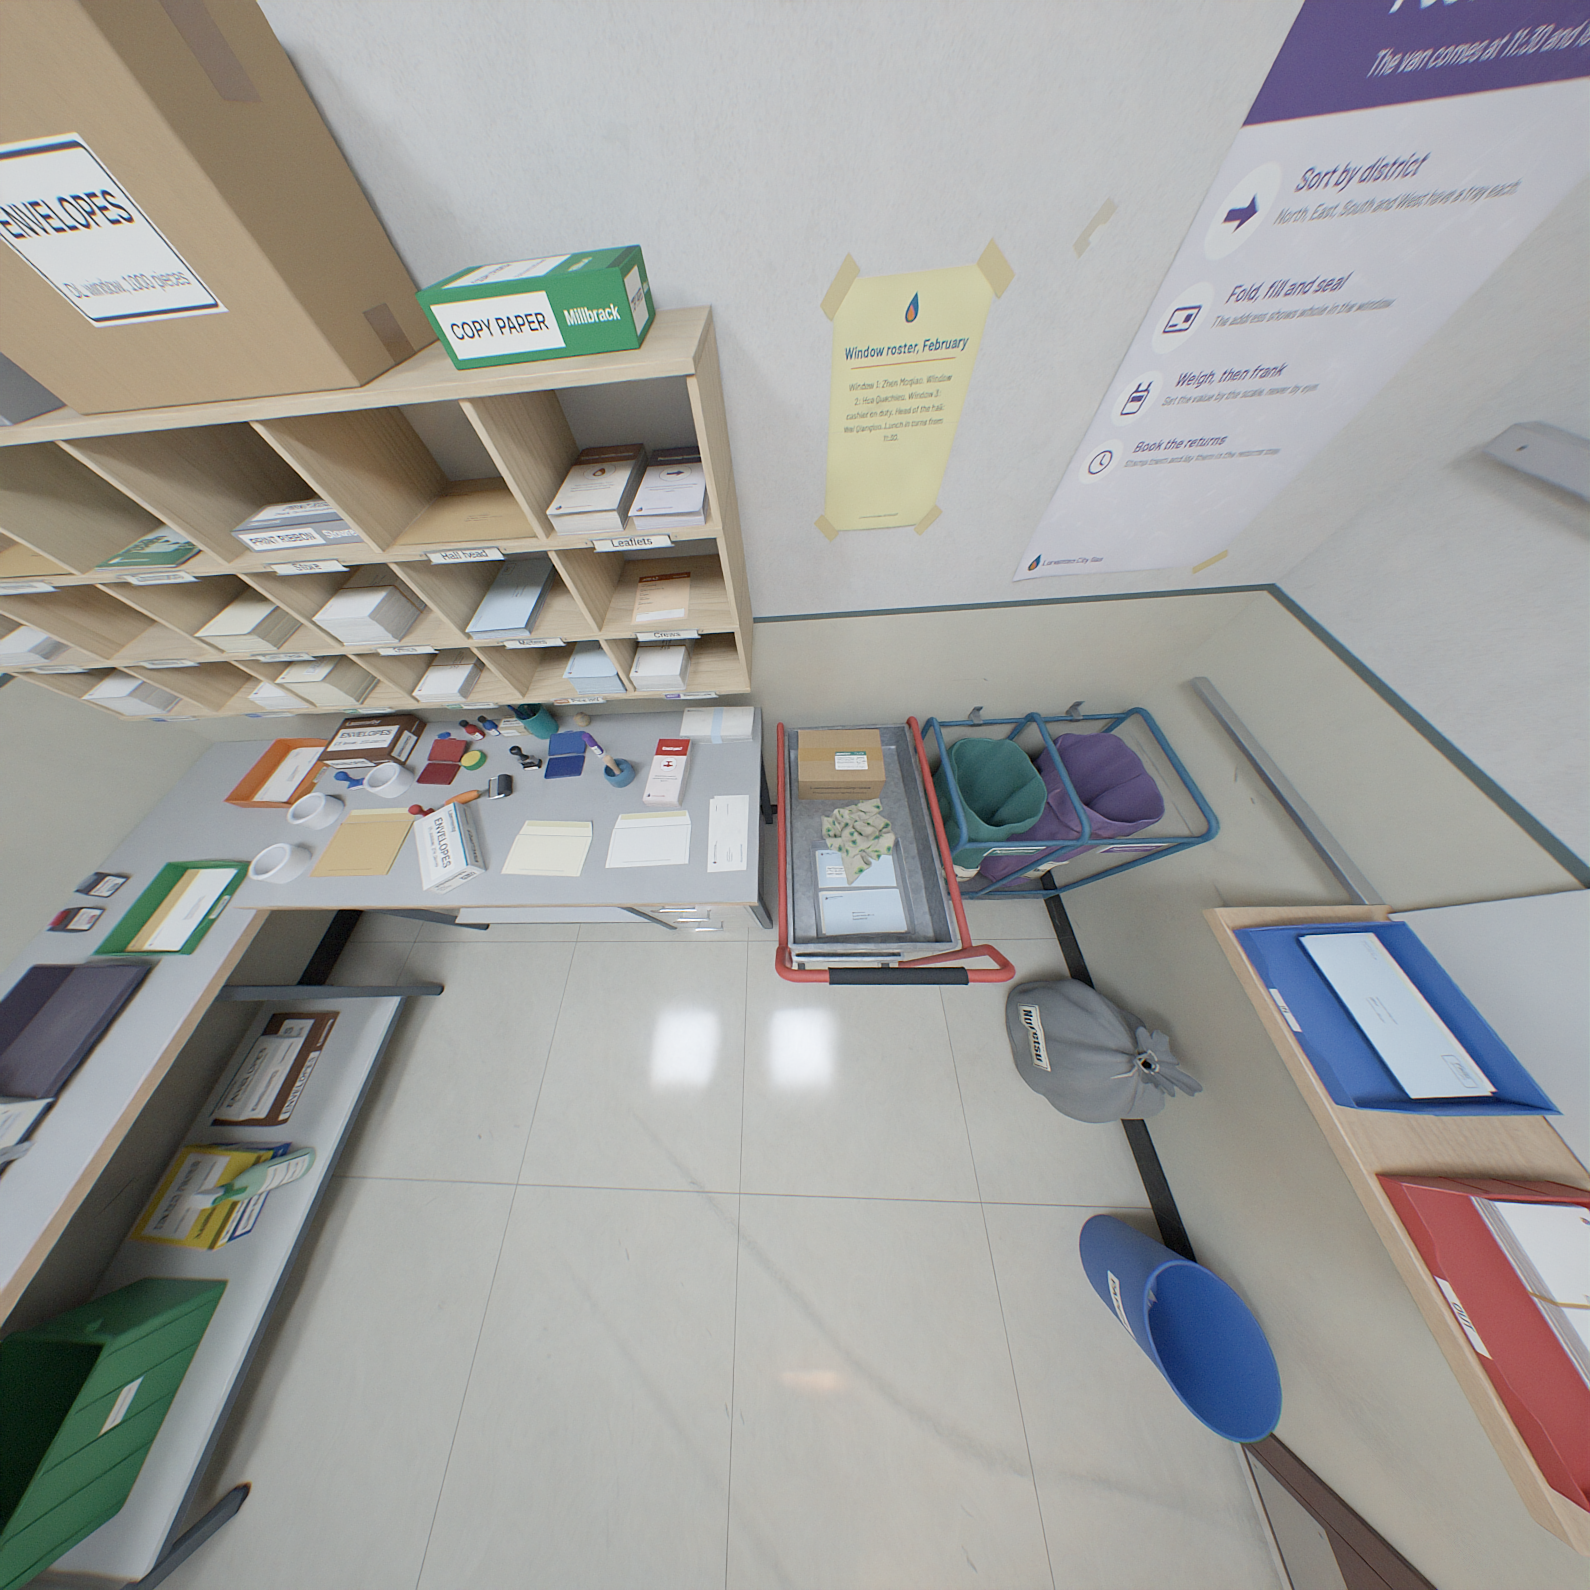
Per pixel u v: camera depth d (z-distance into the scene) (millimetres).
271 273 337
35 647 726
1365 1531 704
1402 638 649
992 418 583
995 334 508
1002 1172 1205
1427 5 336
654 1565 910
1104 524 714
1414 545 634
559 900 921
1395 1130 528
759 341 515
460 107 380
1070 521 711
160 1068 868
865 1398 1009
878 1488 939
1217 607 873
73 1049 854
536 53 358
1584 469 481
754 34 350
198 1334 1016
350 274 393
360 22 347
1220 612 884
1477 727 579
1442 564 607
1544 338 510
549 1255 1191
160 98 276
